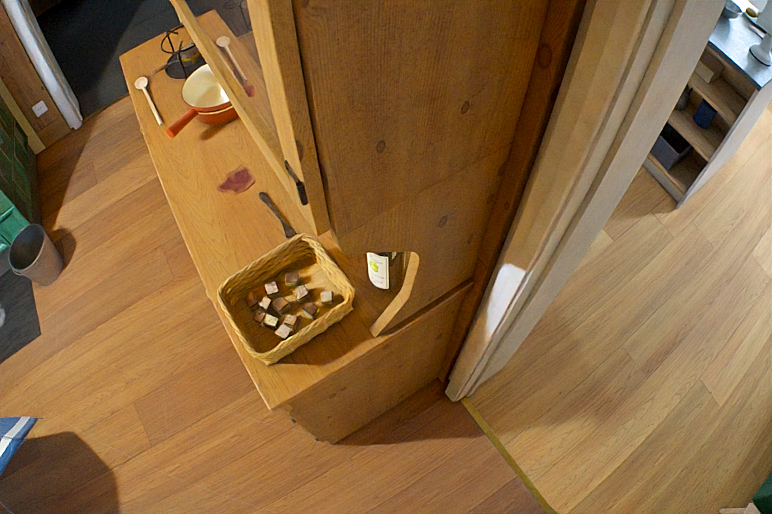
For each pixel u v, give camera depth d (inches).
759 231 85.24
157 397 67.39
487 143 24.81
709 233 84.56
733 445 62.81
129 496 58.59
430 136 21.20
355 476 63.07
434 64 17.52
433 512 60.47
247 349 34.33
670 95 22.37
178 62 55.45
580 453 64.39
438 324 46.69
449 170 24.63
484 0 16.10
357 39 14.38
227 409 67.30
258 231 43.07
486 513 60.28
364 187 21.22
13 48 70.16
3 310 72.75
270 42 13.33
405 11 14.53
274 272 40.24
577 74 18.75
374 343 38.05
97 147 94.12
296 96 15.31
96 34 119.84
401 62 16.41
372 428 66.77
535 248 29.32
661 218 86.03
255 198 44.91
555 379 70.50
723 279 79.24
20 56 72.93
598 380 70.22
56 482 57.62
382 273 36.31
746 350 71.61
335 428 57.32
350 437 66.01
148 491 59.46
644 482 61.25
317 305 39.25
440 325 47.47
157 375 69.24
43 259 71.12
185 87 48.70
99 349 70.72
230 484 61.41
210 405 67.42
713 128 78.37
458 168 25.03
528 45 19.96
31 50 73.72
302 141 17.19
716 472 60.68
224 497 60.30
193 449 63.70
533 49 20.43
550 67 20.78
